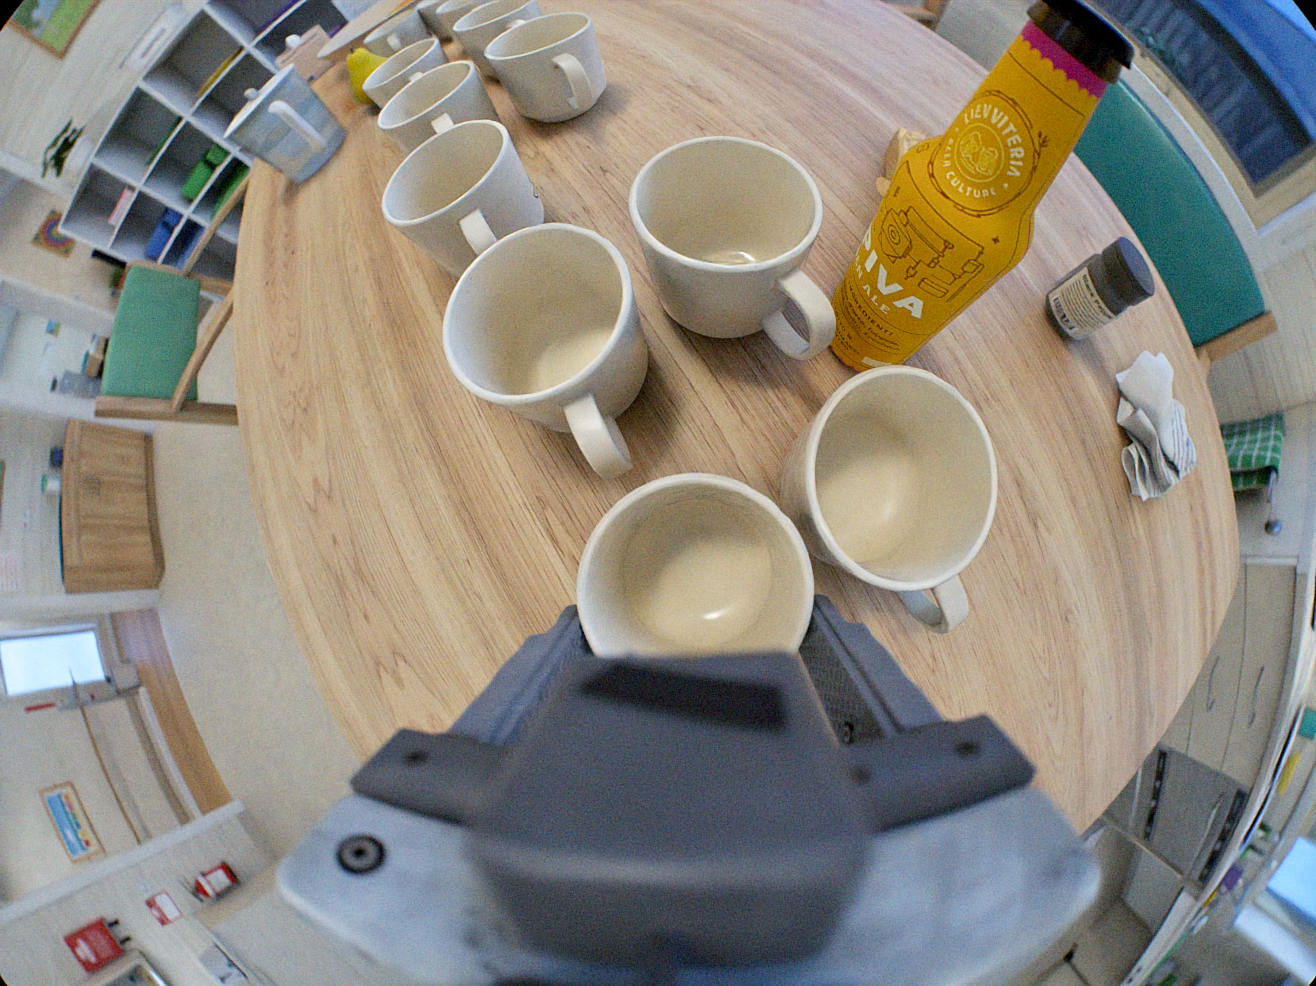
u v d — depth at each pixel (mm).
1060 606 201
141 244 488
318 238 281
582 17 172
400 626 249
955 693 209
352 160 286
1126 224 189
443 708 243
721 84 243
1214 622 156
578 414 162
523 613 239
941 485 174
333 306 270
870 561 193
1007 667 205
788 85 237
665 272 168
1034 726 198
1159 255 256
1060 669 198
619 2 264
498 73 191
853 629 125
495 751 64
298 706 1112
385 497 253
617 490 236
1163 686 172
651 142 245
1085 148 274
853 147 229
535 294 205
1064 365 206
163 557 1302
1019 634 205
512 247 165
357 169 283
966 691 208
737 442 231
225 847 852
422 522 249
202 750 1243
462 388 250
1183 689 163
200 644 1220
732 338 233
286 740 1121
